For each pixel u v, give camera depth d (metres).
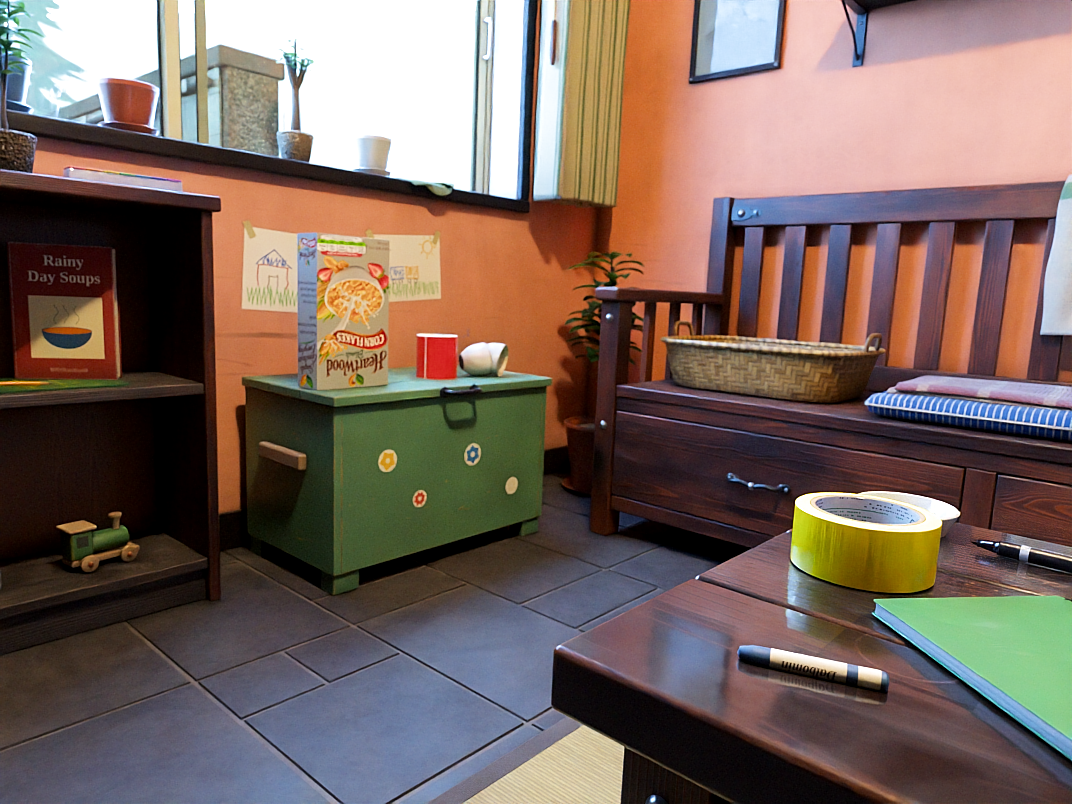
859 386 1.818
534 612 1.508
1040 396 1.423
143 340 1.563
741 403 1.699
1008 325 1.857
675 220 2.462
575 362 2.692
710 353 1.842
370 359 1.618
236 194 1.693
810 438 1.602
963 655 0.429
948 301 1.942
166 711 1.105
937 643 0.443
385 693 1.179
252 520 1.740
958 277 1.922
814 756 0.347
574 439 2.376
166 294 1.505
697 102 2.373
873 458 1.516
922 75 1.939
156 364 1.568
